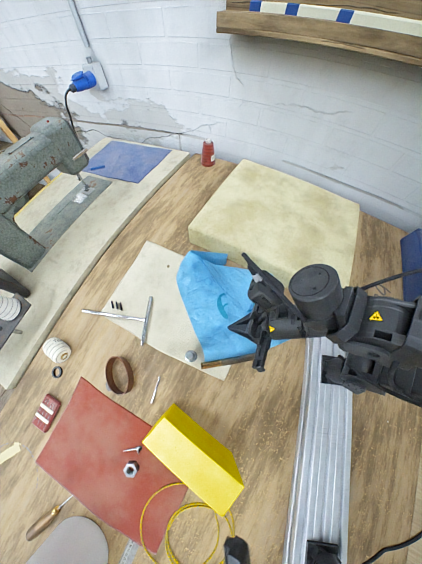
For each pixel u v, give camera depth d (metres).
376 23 0.249
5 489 0.323
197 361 0.441
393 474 0.322
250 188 0.553
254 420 0.388
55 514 0.299
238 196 0.538
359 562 0.266
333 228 0.491
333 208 0.523
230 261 0.542
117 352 0.453
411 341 0.136
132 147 0.809
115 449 0.365
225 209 0.517
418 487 0.307
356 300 0.191
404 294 0.482
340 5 0.267
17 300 0.427
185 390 0.418
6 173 0.390
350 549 0.276
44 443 0.366
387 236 0.579
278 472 0.342
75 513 0.312
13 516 0.304
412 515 0.289
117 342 0.462
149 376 0.431
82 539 0.266
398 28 0.242
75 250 0.577
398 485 0.313
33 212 0.665
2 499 0.315
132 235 0.589
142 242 0.576
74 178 0.737
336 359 0.361
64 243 0.591
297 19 0.284
